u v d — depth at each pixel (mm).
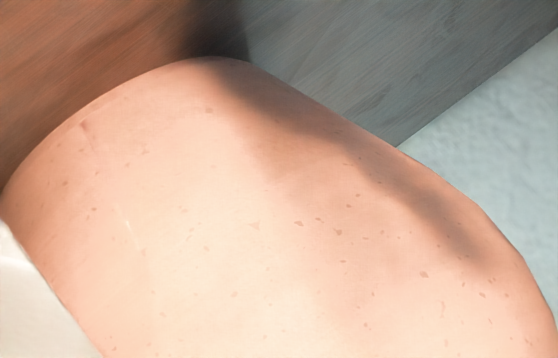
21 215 286
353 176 268
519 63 480
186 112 280
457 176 474
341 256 249
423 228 261
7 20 242
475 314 255
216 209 259
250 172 265
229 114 281
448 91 442
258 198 259
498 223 467
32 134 286
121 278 257
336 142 280
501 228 466
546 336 273
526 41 449
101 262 262
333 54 353
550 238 461
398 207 263
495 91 479
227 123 278
